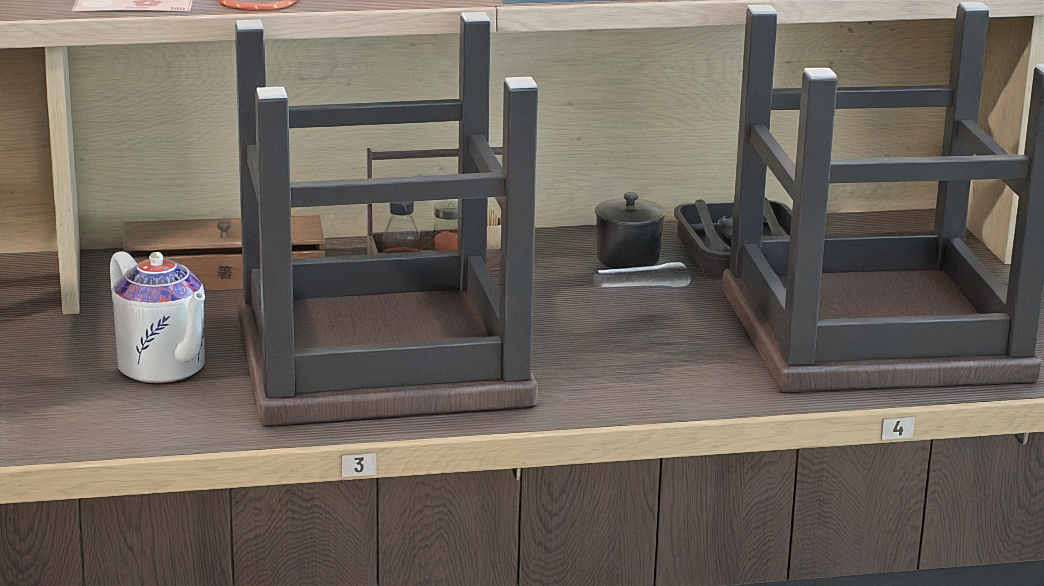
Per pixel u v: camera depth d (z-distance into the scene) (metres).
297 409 2.436
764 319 2.678
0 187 2.885
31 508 3.079
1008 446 3.358
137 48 2.846
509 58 2.950
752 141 2.714
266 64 2.888
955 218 2.811
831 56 3.041
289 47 2.885
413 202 2.865
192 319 2.493
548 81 2.975
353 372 2.451
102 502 3.097
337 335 2.603
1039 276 2.545
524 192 2.398
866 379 2.559
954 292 2.774
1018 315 2.562
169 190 2.932
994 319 2.569
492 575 3.271
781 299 2.611
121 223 2.937
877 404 2.533
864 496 3.343
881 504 3.355
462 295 2.729
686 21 2.701
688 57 3.000
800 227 2.477
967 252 2.771
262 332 2.425
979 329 2.571
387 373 2.460
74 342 2.650
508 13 2.652
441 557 3.241
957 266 2.782
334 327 2.626
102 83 2.856
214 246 2.784
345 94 2.926
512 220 2.409
